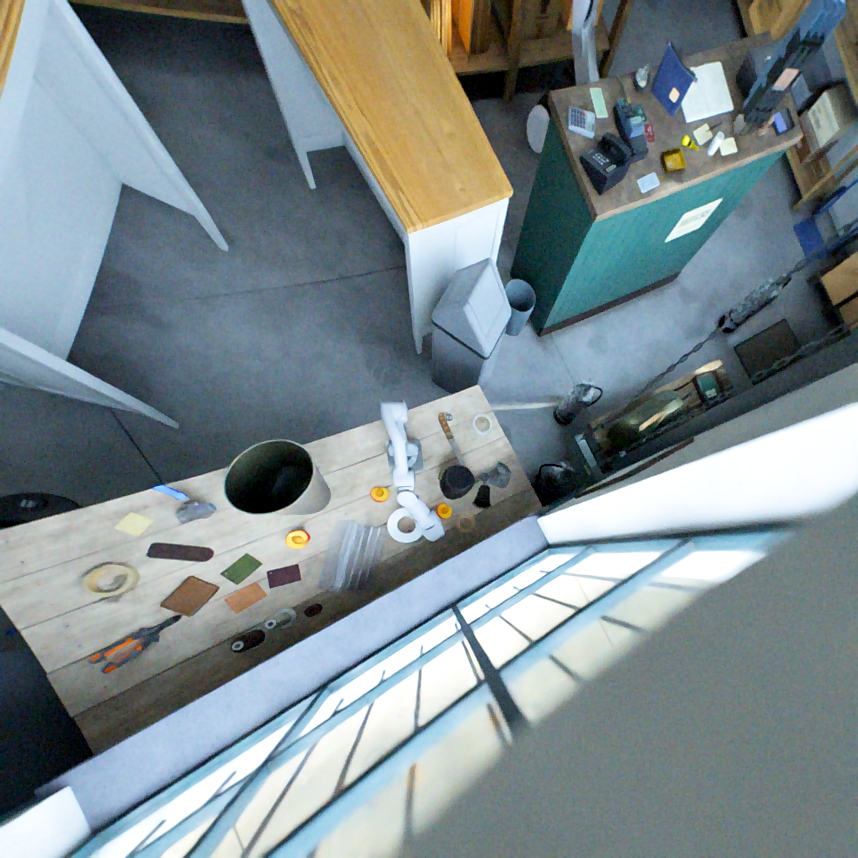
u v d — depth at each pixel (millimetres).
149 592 1198
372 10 1670
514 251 2794
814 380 906
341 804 386
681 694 89
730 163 2167
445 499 1496
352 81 1603
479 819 87
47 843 800
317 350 2266
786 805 61
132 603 1186
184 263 2149
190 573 1229
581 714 100
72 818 844
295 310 2268
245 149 2335
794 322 3547
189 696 1189
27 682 1265
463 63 2658
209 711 924
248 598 1254
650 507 656
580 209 1970
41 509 1817
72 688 1135
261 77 2427
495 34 2760
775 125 2271
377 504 1414
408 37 1704
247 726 938
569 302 2533
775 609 105
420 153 1650
